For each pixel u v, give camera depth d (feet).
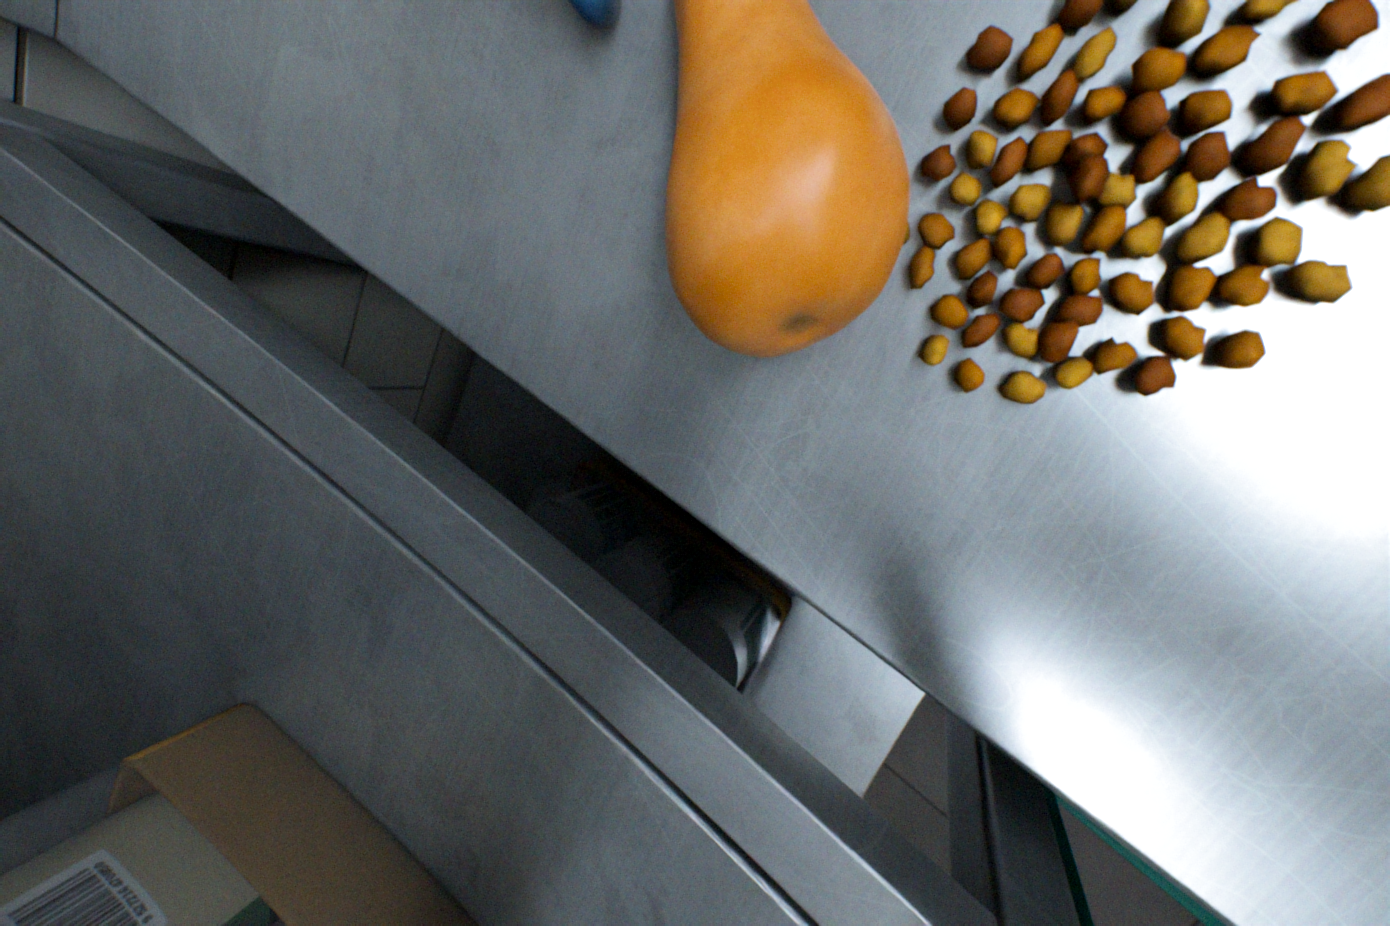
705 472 0.770
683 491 0.784
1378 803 0.579
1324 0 0.538
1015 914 0.660
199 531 0.936
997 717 0.675
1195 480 0.592
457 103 0.847
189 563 0.951
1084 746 0.649
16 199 0.982
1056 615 0.643
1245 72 0.555
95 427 0.988
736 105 0.509
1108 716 0.638
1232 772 0.610
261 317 0.925
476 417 2.291
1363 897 0.591
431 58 0.853
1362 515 0.559
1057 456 0.627
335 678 0.869
